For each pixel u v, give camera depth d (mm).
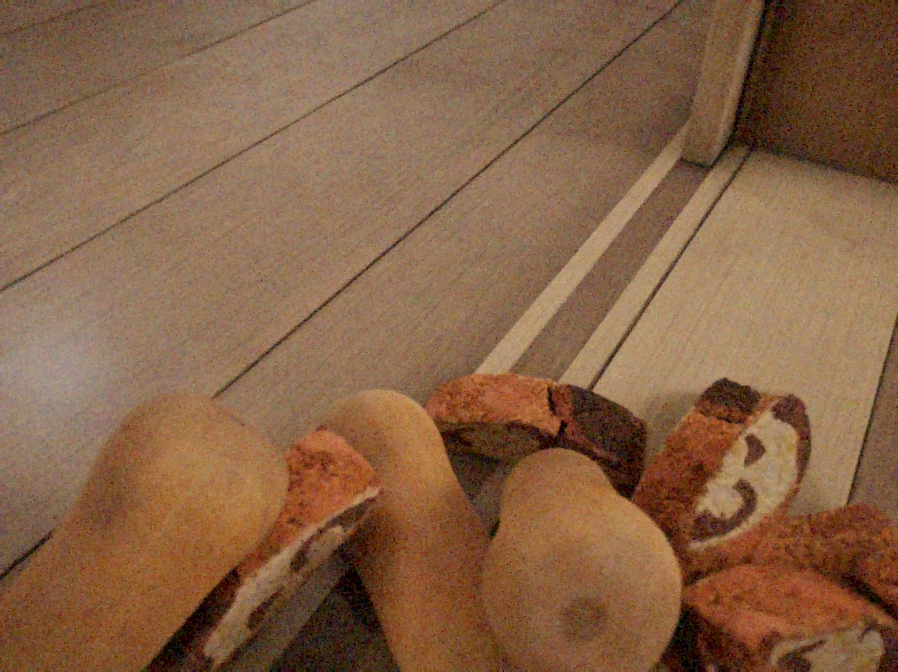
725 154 662
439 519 315
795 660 268
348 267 523
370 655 324
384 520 317
